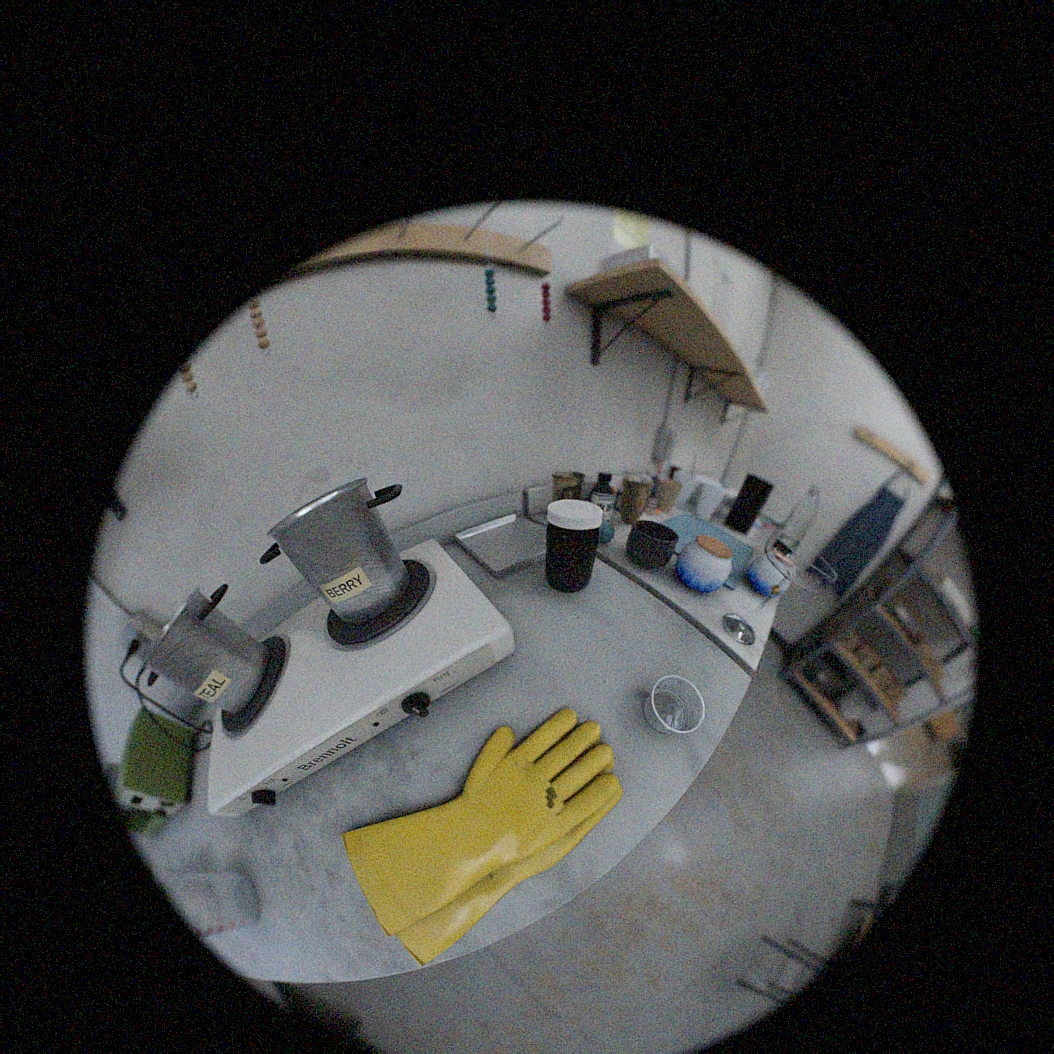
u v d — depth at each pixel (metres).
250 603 0.239
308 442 0.166
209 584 0.158
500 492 0.445
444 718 0.219
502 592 0.333
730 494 0.511
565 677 0.243
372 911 0.086
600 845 0.141
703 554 0.274
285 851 0.106
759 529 0.571
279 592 0.276
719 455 0.826
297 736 0.141
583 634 0.278
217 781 0.090
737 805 0.694
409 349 0.142
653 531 0.357
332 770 0.176
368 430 0.212
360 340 0.095
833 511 0.511
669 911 0.461
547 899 0.114
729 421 0.627
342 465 0.226
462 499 0.408
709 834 0.646
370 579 0.187
